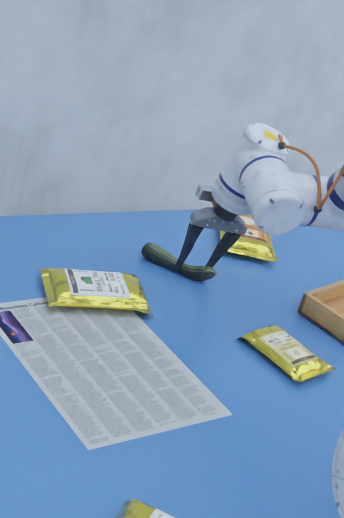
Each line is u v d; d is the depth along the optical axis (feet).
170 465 4.910
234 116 8.127
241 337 6.215
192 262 6.979
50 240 6.741
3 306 5.841
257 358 6.036
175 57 7.474
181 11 7.276
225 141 8.222
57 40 6.835
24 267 6.321
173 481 4.806
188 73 7.625
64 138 7.315
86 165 7.562
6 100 6.870
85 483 4.633
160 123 7.739
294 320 6.588
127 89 7.390
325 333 6.533
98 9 6.881
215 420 5.349
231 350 6.044
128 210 8.042
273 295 6.836
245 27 7.687
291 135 8.613
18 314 5.805
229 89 7.940
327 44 8.266
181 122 7.851
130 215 7.421
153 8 7.127
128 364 5.625
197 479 4.864
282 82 8.217
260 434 5.335
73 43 6.919
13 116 6.971
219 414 5.407
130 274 6.320
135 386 5.447
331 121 8.797
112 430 5.045
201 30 7.470
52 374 5.352
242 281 6.909
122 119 7.515
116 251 6.840
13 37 6.636
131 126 7.598
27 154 7.210
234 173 6.124
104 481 4.680
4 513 4.320
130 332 5.938
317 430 5.502
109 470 4.761
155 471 4.840
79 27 6.876
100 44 7.046
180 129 7.884
